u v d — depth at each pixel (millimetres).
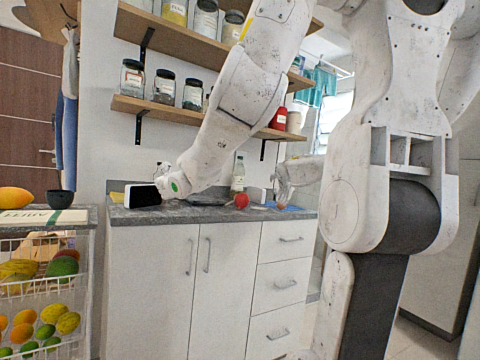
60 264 803
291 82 1266
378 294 464
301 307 1289
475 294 1353
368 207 387
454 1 439
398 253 447
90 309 808
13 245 2325
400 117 424
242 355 1117
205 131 403
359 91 497
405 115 426
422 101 432
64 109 1244
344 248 430
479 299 1338
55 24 1343
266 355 1205
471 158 1572
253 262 1056
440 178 419
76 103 1271
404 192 415
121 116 1055
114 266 755
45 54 2216
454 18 442
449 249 1655
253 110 327
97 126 1015
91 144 1014
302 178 787
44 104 2271
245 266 1036
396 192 411
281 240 1125
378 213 389
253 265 1059
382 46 429
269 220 1051
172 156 1201
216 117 357
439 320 1690
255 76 308
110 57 998
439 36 435
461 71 525
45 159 2343
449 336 1692
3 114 2137
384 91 424
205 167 500
